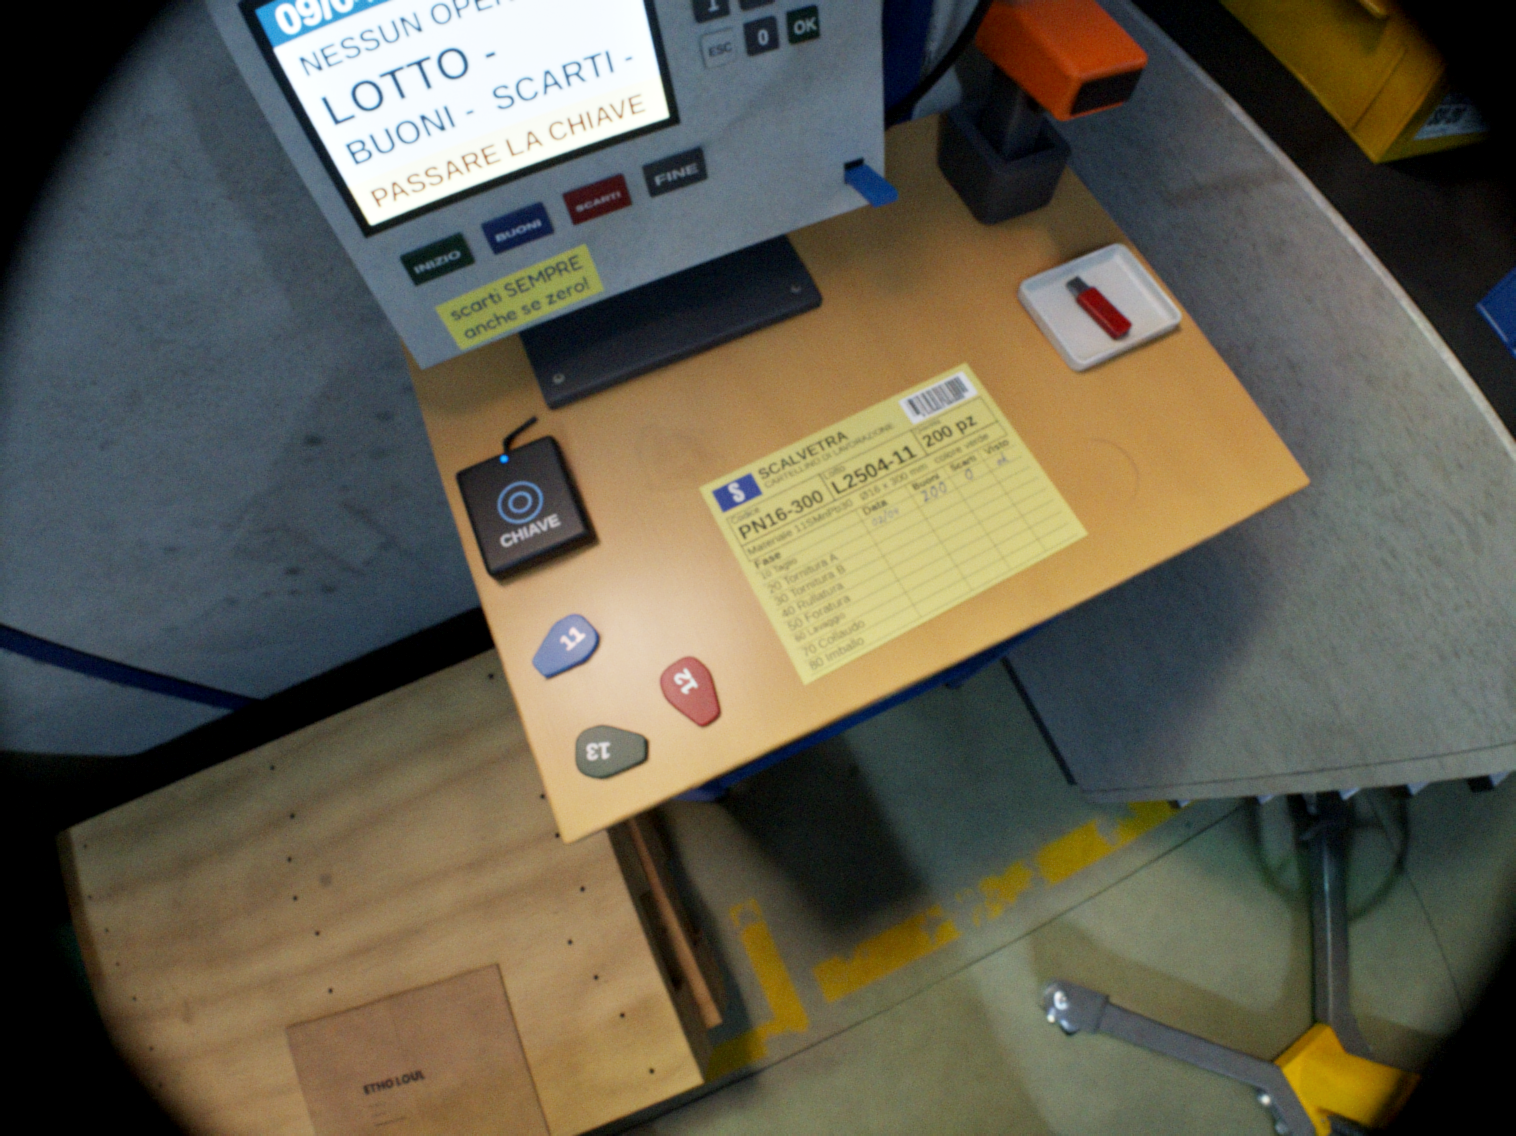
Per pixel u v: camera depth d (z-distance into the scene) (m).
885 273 0.535
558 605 0.450
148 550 0.662
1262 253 0.503
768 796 1.313
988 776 1.324
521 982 0.829
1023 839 1.287
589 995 0.825
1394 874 1.249
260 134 0.392
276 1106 0.767
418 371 0.507
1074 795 1.312
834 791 1.316
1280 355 0.527
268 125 0.390
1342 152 0.455
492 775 0.911
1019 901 1.251
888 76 0.564
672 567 0.458
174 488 0.611
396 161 0.354
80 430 0.502
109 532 0.613
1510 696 0.433
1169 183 0.556
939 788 1.317
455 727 0.930
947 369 0.507
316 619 0.940
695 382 0.503
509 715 0.936
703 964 1.010
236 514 0.684
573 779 0.415
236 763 0.910
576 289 0.456
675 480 0.478
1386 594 0.515
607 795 0.412
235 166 0.400
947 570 0.456
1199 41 0.491
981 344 0.514
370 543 0.843
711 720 0.422
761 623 0.446
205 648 0.871
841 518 0.468
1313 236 0.457
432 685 0.948
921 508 0.470
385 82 0.324
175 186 0.390
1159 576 0.794
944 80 0.593
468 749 0.921
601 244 0.441
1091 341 0.512
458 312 0.434
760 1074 1.159
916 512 0.469
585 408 0.496
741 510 0.470
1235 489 0.477
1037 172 0.509
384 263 0.393
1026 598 0.451
